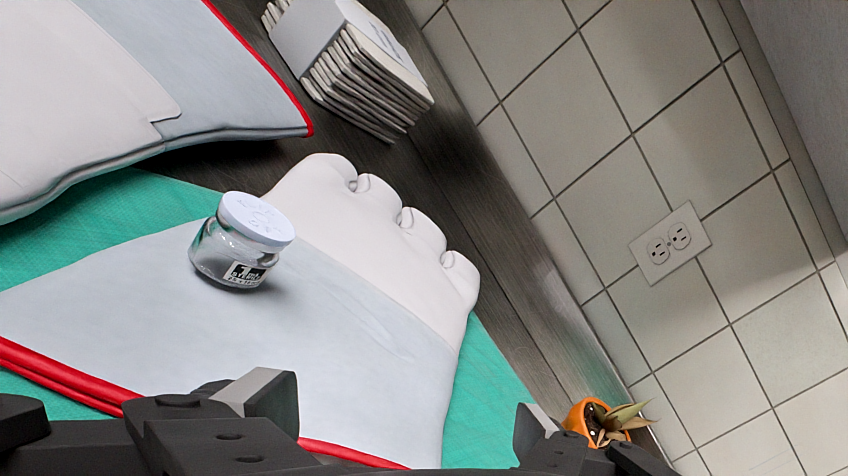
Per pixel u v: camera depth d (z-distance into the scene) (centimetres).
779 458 55.7
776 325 50.0
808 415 53.2
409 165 43.9
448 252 39.7
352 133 36.7
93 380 13.6
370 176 32.8
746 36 41.2
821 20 28.6
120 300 14.9
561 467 7.4
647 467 10.5
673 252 48.4
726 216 46.7
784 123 43.5
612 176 46.8
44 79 13.8
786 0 31.6
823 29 29.0
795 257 47.2
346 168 29.7
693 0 40.3
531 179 47.9
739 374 52.6
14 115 12.8
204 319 17.3
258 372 8.0
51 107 13.9
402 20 42.4
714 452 56.6
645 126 44.6
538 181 47.9
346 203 27.1
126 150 16.7
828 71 31.4
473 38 43.6
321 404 20.4
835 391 51.7
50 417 12.8
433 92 44.6
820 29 29.4
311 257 22.8
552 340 52.7
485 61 44.2
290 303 20.7
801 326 49.7
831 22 27.7
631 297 51.1
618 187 47.1
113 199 17.0
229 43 23.0
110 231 16.5
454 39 43.8
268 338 19.4
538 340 52.9
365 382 23.0
